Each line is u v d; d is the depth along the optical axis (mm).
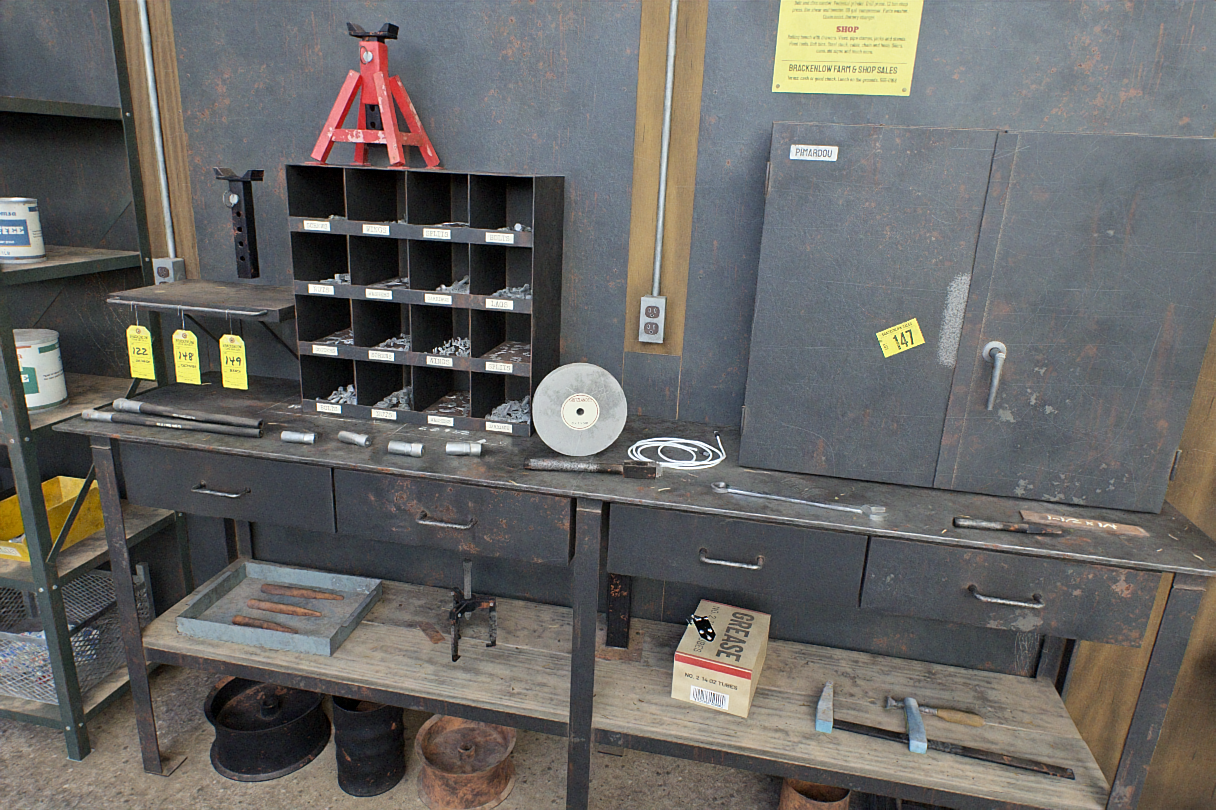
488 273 1771
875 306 1477
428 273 1785
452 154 1839
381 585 2089
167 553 2360
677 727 1667
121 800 1910
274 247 2000
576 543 1557
